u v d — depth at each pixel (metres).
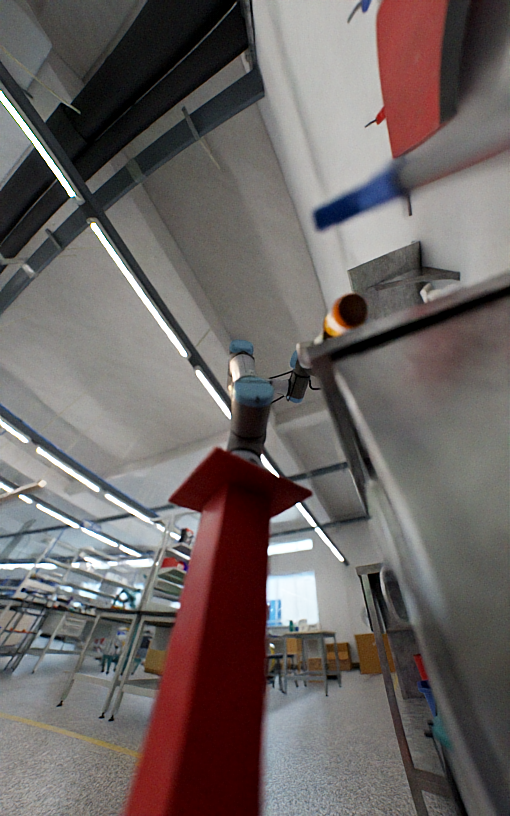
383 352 0.282
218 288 3.429
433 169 0.102
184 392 4.705
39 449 2.910
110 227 1.432
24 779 0.940
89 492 7.561
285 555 8.060
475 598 0.088
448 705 0.183
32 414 5.149
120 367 4.314
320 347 0.341
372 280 0.725
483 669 0.071
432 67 0.305
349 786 0.847
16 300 3.411
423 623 0.240
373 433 0.191
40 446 2.906
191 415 5.116
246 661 0.220
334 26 0.550
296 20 0.725
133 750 1.071
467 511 0.119
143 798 0.150
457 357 0.217
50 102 1.724
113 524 7.990
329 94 0.730
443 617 0.089
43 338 3.882
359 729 1.341
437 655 0.212
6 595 8.679
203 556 0.306
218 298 3.525
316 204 1.670
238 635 0.234
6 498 3.524
